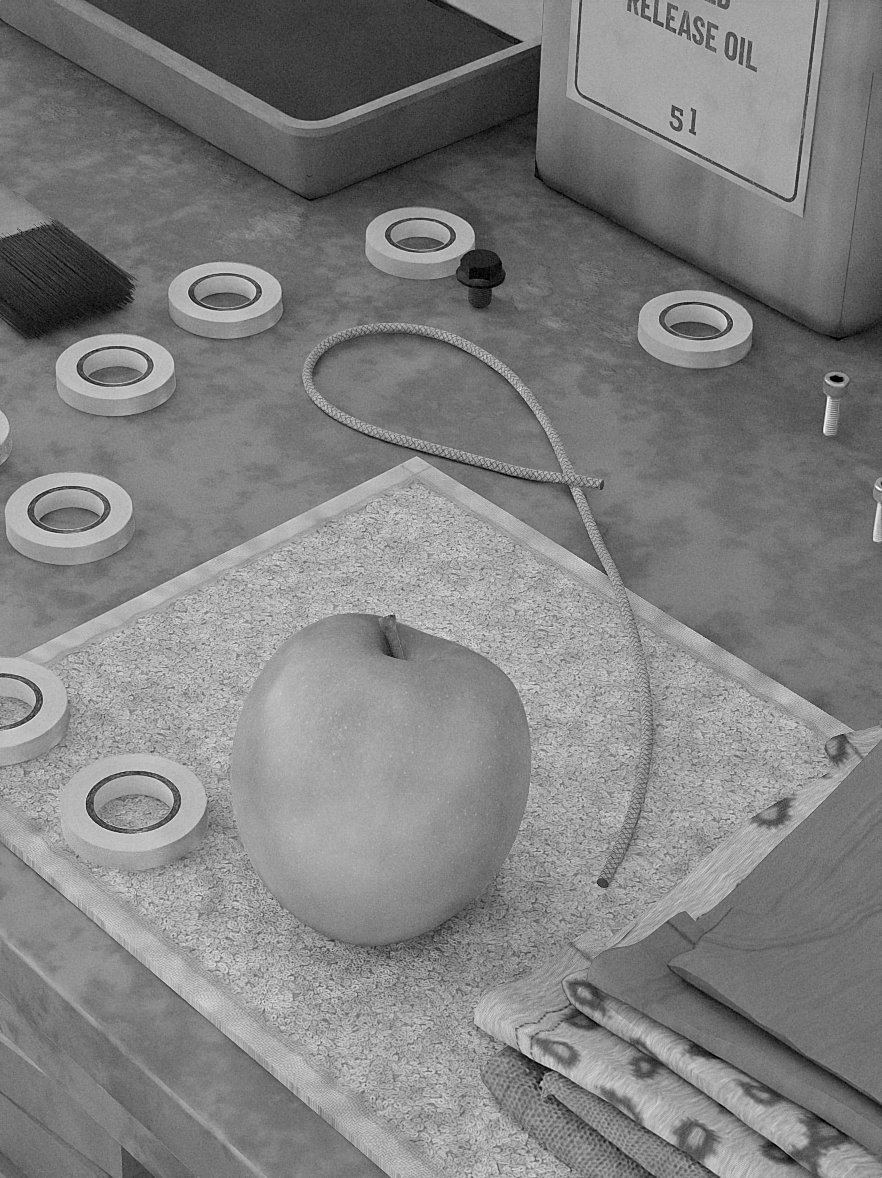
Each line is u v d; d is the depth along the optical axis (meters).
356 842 0.811
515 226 1.227
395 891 0.822
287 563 1.018
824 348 1.154
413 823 0.810
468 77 1.247
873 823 0.890
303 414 1.104
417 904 0.829
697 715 0.956
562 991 0.836
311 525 1.037
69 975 0.854
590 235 1.223
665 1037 0.801
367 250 1.200
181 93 1.267
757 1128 0.776
